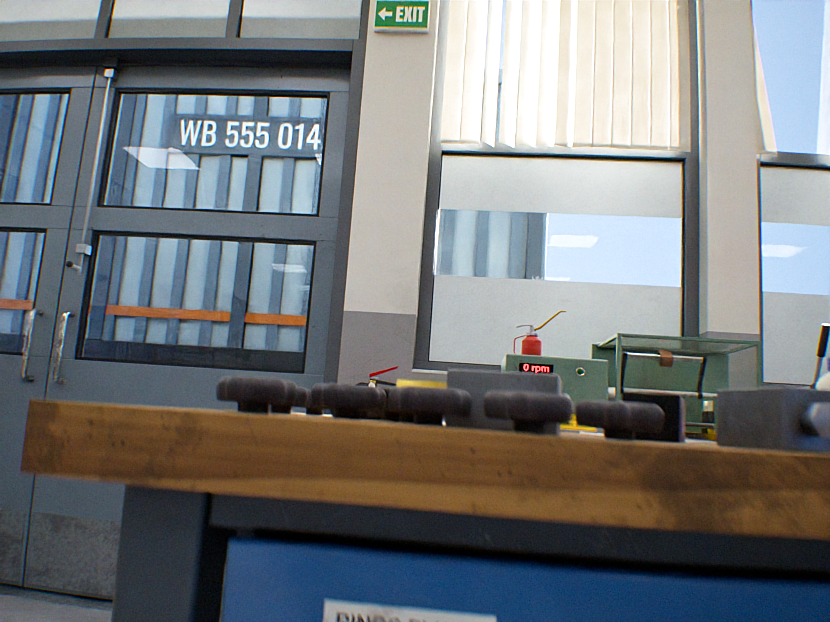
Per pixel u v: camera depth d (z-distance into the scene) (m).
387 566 0.370
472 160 3.066
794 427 0.420
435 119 3.085
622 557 0.375
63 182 3.227
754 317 2.727
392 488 0.347
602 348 2.589
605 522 0.336
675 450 0.339
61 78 3.321
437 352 2.940
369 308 2.868
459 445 0.348
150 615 0.387
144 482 0.359
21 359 3.103
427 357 2.916
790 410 0.422
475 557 0.377
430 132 3.078
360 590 0.369
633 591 0.357
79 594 2.908
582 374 2.254
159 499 0.397
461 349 2.933
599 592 0.359
